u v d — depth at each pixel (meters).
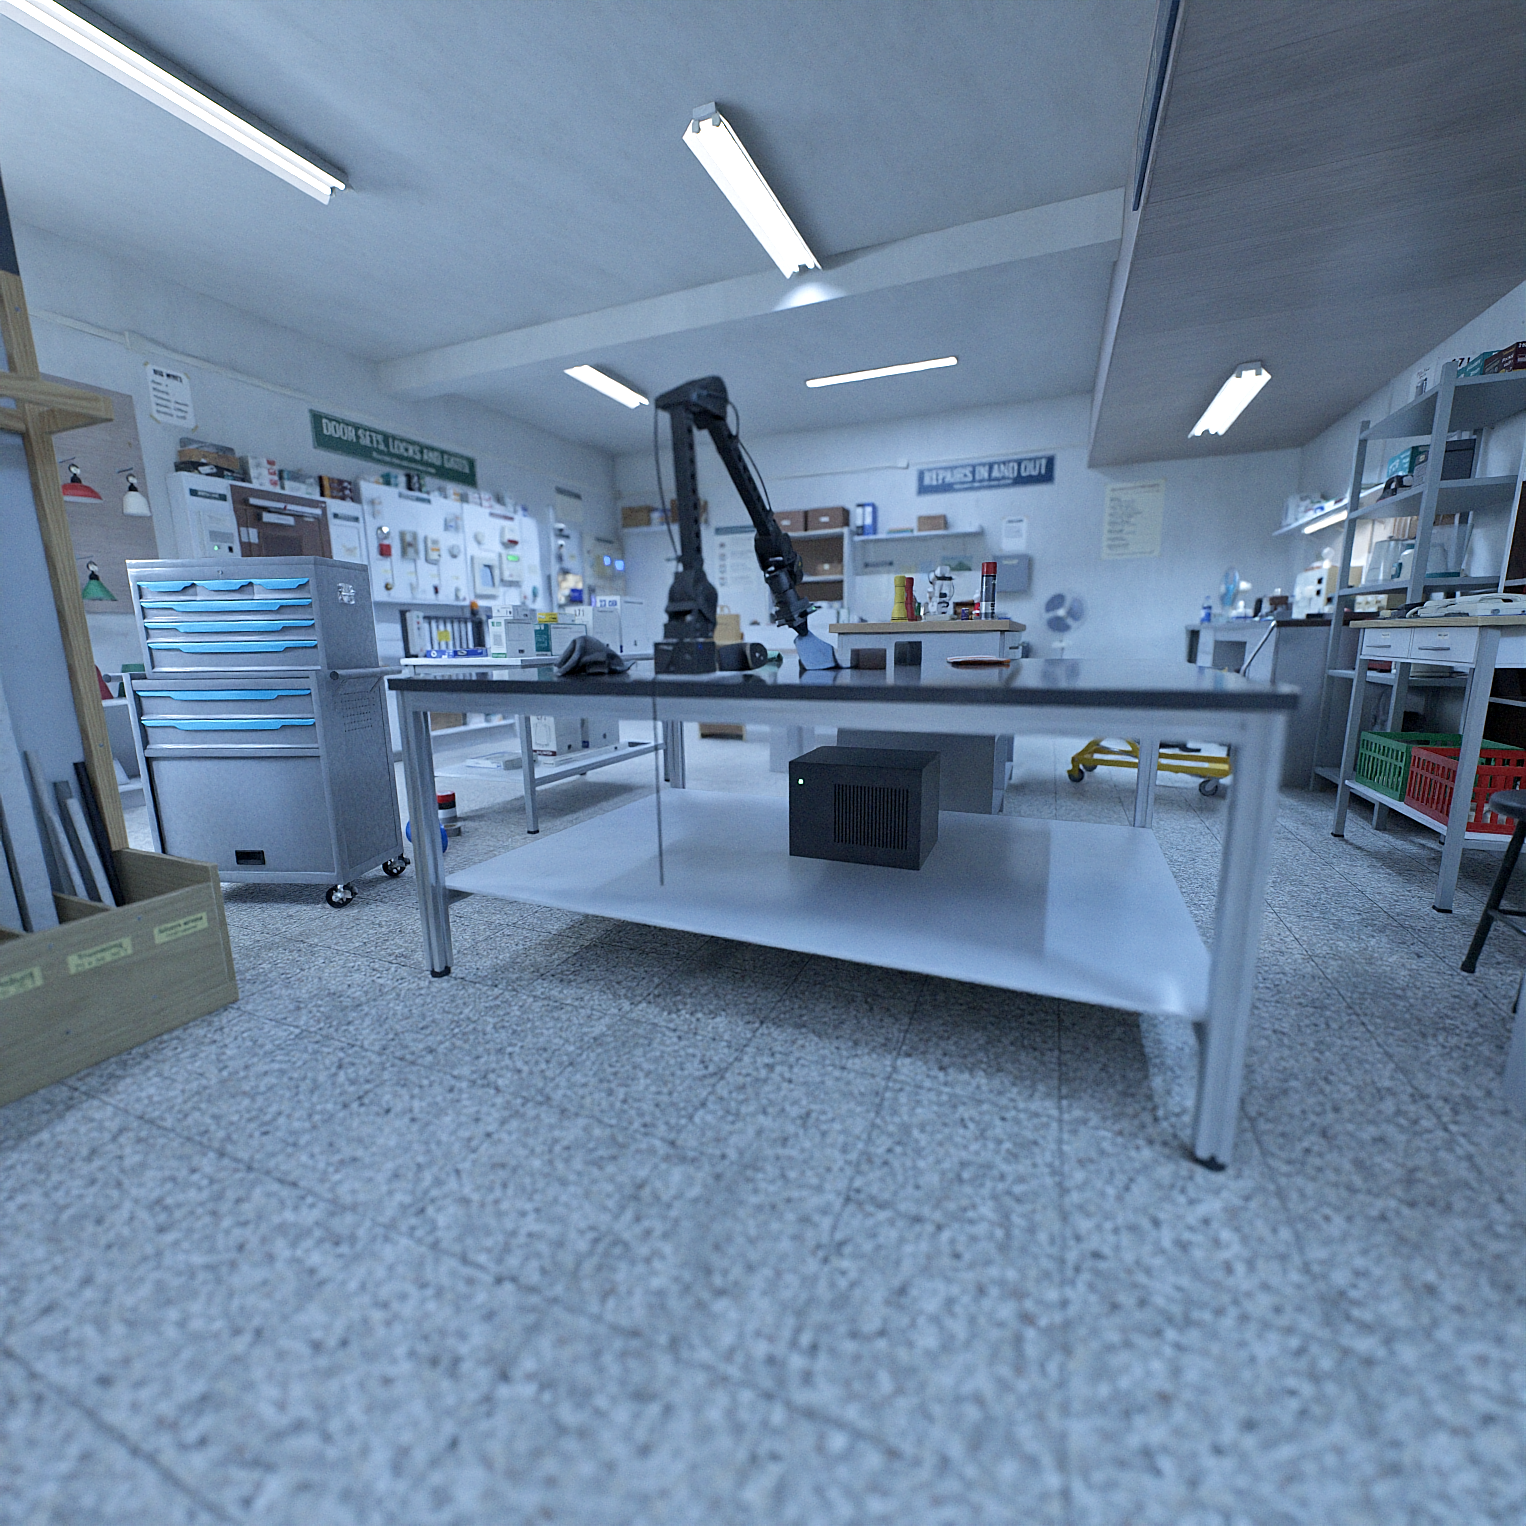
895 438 6.694
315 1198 1.046
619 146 2.925
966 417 6.420
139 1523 0.662
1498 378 2.501
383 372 5.131
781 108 2.728
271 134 2.768
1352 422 4.570
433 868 1.680
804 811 1.858
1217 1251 0.934
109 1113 1.244
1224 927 1.006
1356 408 4.520
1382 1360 0.792
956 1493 0.675
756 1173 1.082
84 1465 0.709
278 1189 1.065
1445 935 1.881
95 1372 0.800
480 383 4.994
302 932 2.012
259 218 3.382
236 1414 0.754
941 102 2.709
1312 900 2.137
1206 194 2.298
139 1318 0.864
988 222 3.469
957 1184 1.055
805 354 5.111
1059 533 6.289
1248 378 3.886
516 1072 1.345
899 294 3.781
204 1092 1.298
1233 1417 0.737
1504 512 2.948
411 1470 0.701
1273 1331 0.827
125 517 3.797
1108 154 3.019
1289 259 2.711
